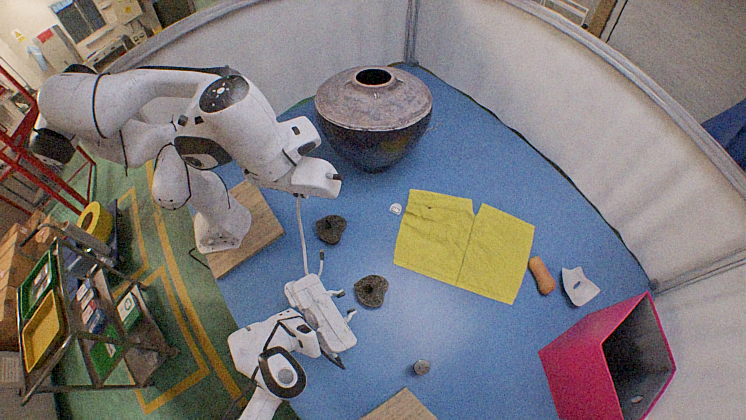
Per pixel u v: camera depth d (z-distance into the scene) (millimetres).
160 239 1590
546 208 867
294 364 440
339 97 667
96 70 2911
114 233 1429
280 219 833
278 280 734
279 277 738
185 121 289
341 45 1026
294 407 549
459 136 1030
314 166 450
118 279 1385
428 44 1168
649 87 423
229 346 415
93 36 2435
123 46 3128
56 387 409
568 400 462
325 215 843
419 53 1256
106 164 2023
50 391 377
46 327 455
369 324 679
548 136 931
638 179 629
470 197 884
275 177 410
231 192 863
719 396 182
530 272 747
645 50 513
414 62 1262
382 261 771
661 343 353
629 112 555
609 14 561
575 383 442
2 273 670
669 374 300
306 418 535
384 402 560
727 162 281
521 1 611
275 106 1036
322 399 568
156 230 1626
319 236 807
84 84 198
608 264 744
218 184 623
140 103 305
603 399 336
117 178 1904
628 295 671
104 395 893
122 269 1432
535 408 523
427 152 980
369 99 649
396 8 1022
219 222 683
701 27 294
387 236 810
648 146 543
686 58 389
